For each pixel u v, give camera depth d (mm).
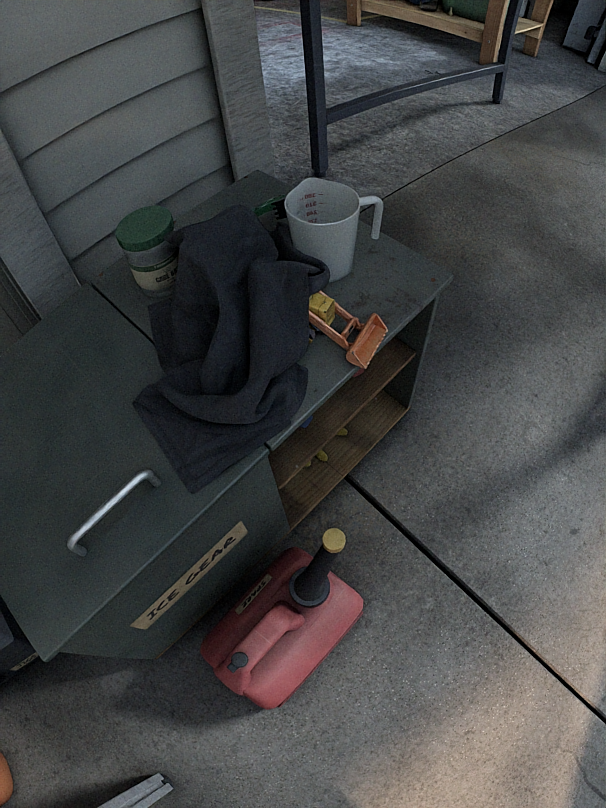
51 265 690
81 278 797
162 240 538
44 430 534
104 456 513
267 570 722
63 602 438
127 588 478
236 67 646
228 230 512
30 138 530
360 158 1392
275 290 523
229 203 701
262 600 668
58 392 557
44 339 601
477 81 1760
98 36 479
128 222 544
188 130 733
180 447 510
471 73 1368
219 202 705
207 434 515
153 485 490
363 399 724
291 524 827
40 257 663
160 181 771
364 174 1346
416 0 1941
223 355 495
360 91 1665
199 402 493
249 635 592
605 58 1896
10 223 579
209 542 573
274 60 1920
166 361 564
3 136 472
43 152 569
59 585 447
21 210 578
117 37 504
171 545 470
